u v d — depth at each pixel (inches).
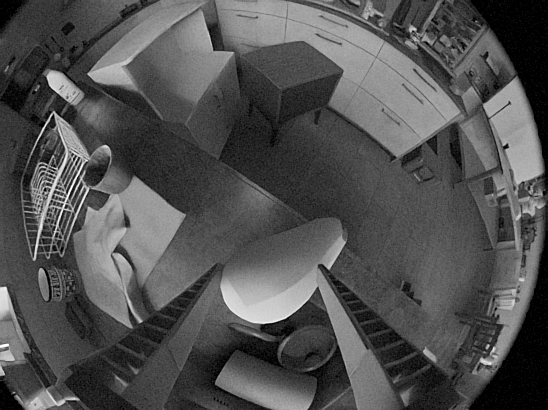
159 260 10.58
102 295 9.61
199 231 10.54
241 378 9.97
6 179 8.17
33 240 10.59
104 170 10.67
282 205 10.50
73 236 10.54
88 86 16.47
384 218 43.32
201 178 11.19
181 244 10.70
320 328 12.26
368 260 41.50
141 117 12.87
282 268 4.51
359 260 9.45
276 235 5.87
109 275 10.26
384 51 19.13
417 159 36.81
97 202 11.87
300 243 5.29
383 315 8.37
